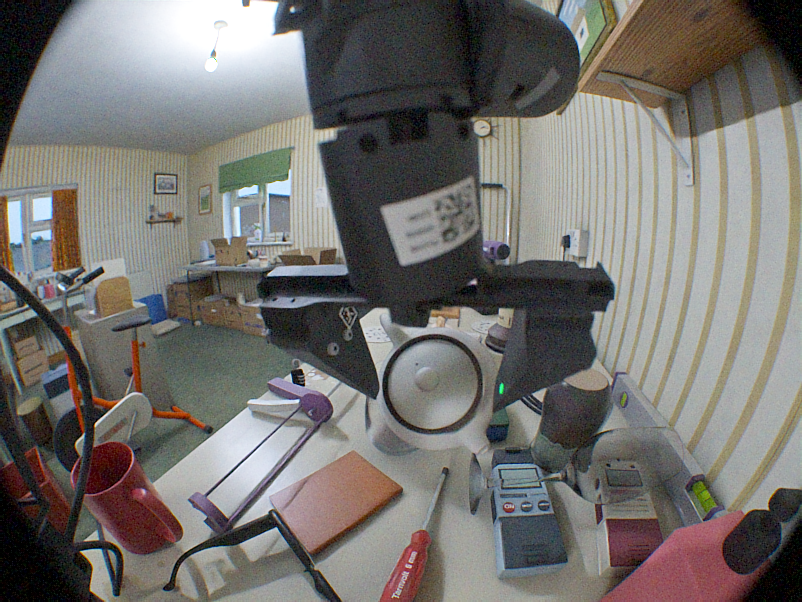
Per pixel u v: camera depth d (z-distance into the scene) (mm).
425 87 60
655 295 408
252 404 394
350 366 153
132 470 145
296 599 140
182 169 3014
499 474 270
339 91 60
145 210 2568
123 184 2156
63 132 1021
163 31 719
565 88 91
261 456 311
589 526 201
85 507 481
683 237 318
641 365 434
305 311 122
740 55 90
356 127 65
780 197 112
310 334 125
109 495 111
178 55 993
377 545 209
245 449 317
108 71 759
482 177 2303
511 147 2166
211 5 698
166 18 635
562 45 74
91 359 1019
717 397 214
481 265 106
